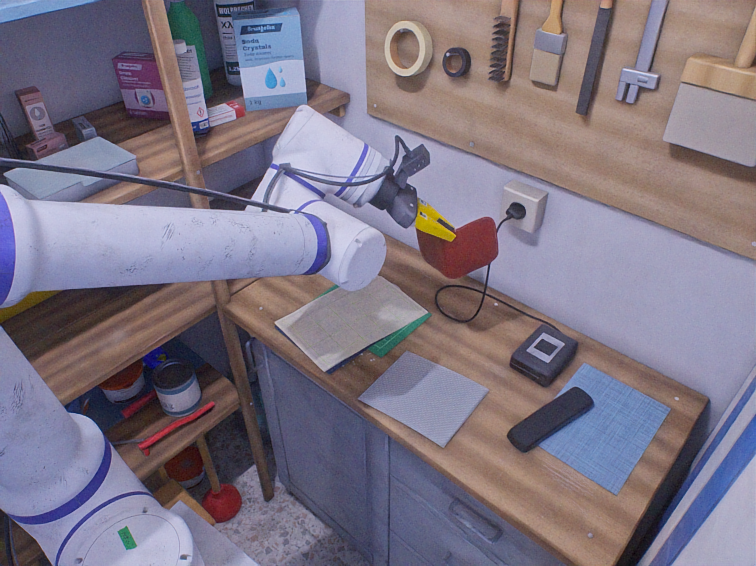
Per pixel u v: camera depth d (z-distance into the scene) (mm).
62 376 1228
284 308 1383
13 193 521
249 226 726
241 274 736
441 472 1077
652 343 1211
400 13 1209
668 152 985
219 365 2090
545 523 980
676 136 923
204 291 1431
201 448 1711
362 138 1493
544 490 1025
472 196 1342
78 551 819
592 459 1069
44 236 531
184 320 1354
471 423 1133
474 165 1295
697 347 1146
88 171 671
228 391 1655
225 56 1429
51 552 850
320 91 1449
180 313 1372
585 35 982
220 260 690
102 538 816
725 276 1040
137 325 1343
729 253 1015
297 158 924
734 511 387
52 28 1239
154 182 734
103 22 1310
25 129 1283
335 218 871
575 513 993
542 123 1115
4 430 720
